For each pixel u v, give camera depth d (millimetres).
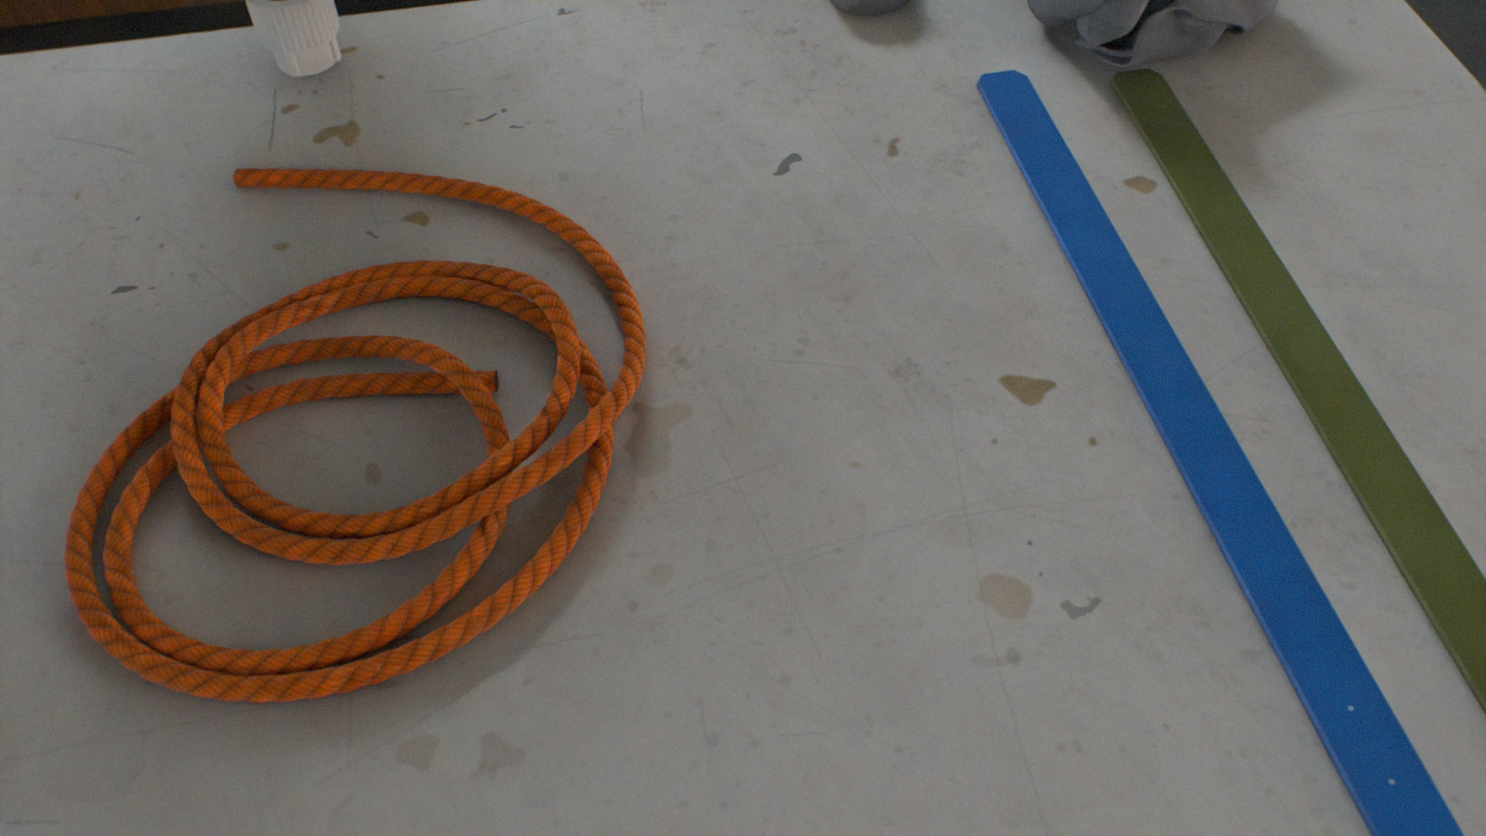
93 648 458
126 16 2031
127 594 462
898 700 437
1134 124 636
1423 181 603
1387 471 491
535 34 700
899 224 593
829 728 431
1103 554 473
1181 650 447
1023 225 590
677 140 637
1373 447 498
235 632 461
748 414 521
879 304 560
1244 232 579
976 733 429
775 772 422
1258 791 413
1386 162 613
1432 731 425
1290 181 606
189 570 479
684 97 660
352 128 650
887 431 514
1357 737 421
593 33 699
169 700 444
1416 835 400
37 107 668
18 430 525
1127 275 563
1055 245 581
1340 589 461
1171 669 442
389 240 595
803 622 458
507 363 543
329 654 445
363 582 473
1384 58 667
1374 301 554
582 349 534
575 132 643
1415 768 414
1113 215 593
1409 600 457
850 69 672
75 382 542
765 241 588
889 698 438
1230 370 530
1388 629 450
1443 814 404
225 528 483
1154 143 622
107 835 413
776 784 419
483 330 556
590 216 602
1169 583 464
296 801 419
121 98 672
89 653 457
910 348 542
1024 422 515
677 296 566
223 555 483
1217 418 510
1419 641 447
